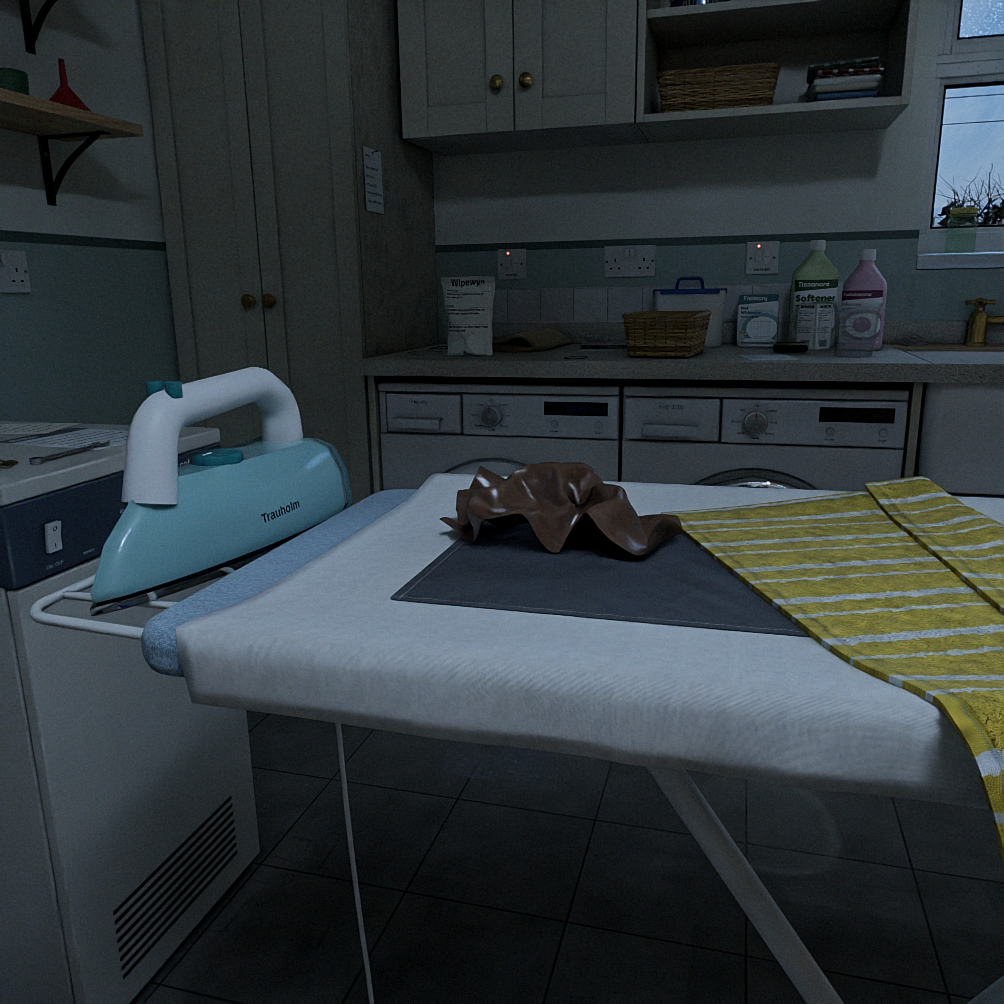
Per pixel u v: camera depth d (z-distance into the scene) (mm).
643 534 614
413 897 1531
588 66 2026
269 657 447
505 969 1365
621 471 1969
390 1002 1305
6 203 1716
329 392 2154
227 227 2123
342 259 2051
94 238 1951
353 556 612
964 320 2204
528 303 2500
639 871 1589
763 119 2005
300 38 1959
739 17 1976
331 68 1948
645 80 2010
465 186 2475
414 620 491
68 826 1135
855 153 2182
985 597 499
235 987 1338
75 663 1132
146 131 2100
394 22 2172
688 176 2304
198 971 1371
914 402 1753
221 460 667
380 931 1451
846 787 382
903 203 2179
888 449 1798
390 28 2150
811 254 2149
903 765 371
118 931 1239
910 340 2234
